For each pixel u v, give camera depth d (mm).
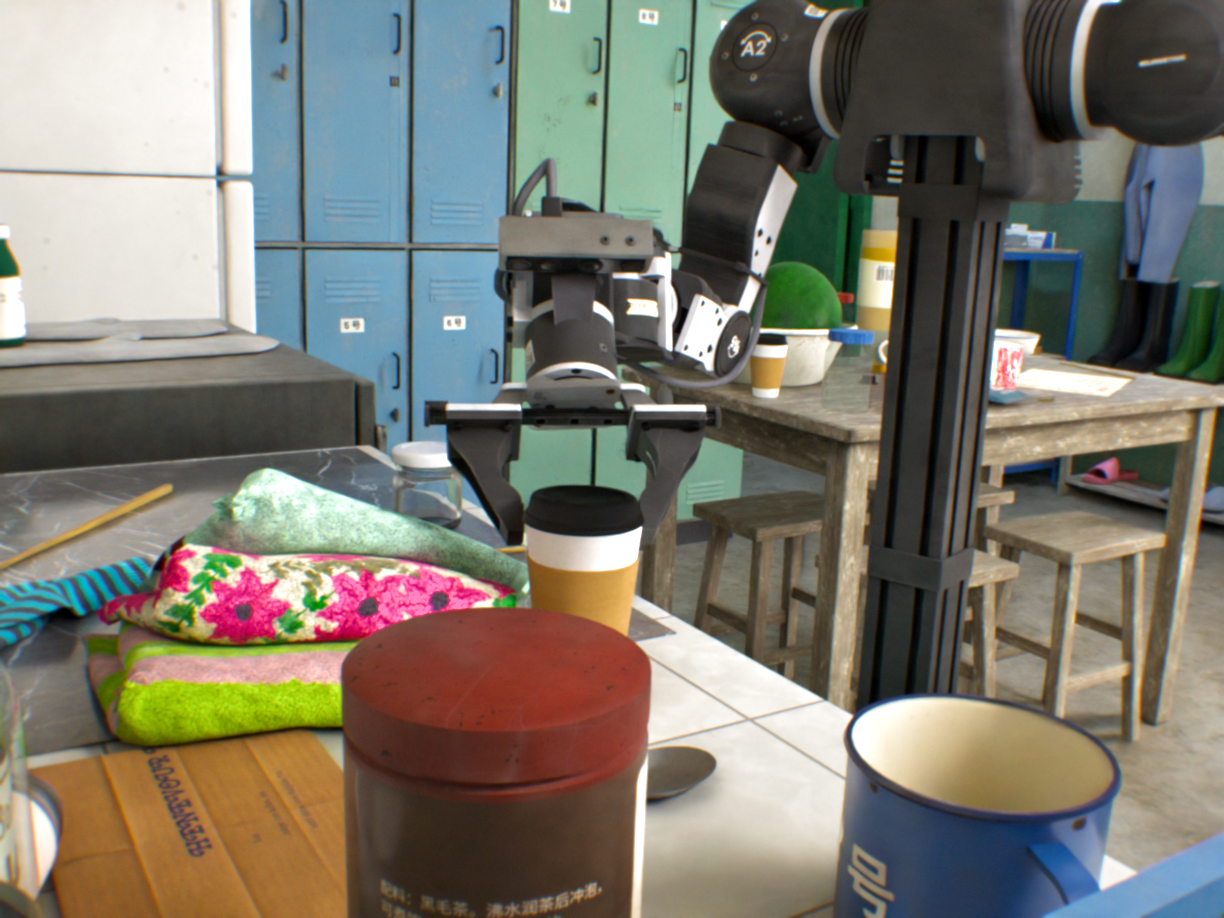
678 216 3416
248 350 1446
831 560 1898
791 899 456
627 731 306
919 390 878
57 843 440
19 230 1832
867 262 2345
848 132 851
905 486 897
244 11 1948
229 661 567
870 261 2338
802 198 4862
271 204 2784
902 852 377
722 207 921
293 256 2838
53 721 574
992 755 446
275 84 2731
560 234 678
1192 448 2388
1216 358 4140
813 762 572
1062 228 4830
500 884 294
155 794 503
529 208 3154
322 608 598
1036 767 436
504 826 290
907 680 927
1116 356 4451
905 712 443
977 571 2060
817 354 2144
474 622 350
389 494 1039
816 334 2091
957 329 853
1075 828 366
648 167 3328
